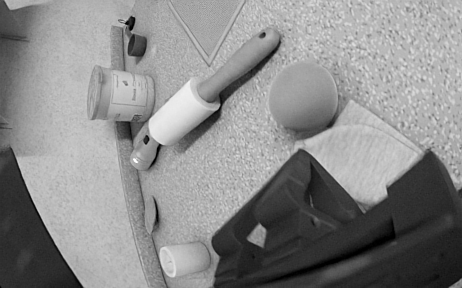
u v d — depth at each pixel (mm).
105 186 525
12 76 493
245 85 333
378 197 162
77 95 604
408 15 181
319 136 163
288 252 73
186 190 413
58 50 630
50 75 576
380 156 167
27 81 520
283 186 90
